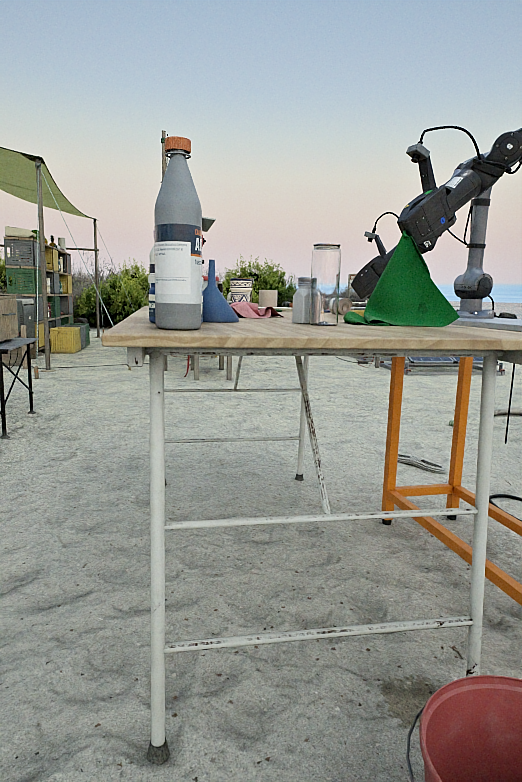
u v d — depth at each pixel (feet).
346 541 5.952
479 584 3.377
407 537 6.098
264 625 4.401
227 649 4.094
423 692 3.714
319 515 3.167
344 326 3.452
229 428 10.838
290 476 8.045
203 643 3.104
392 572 5.310
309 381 17.183
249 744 3.247
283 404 13.401
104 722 3.385
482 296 5.315
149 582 5.004
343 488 7.602
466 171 3.885
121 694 3.618
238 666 3.913
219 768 3.082
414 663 4.002
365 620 4.510
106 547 5.665
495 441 10.412
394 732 3.369
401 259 3.777
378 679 3.824
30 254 20.729
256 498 7.135
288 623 4.437
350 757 3.179
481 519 3.334
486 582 5.181
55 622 4.376
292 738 3.299
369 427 11.251
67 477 7.750
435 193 3.703
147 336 2.362
